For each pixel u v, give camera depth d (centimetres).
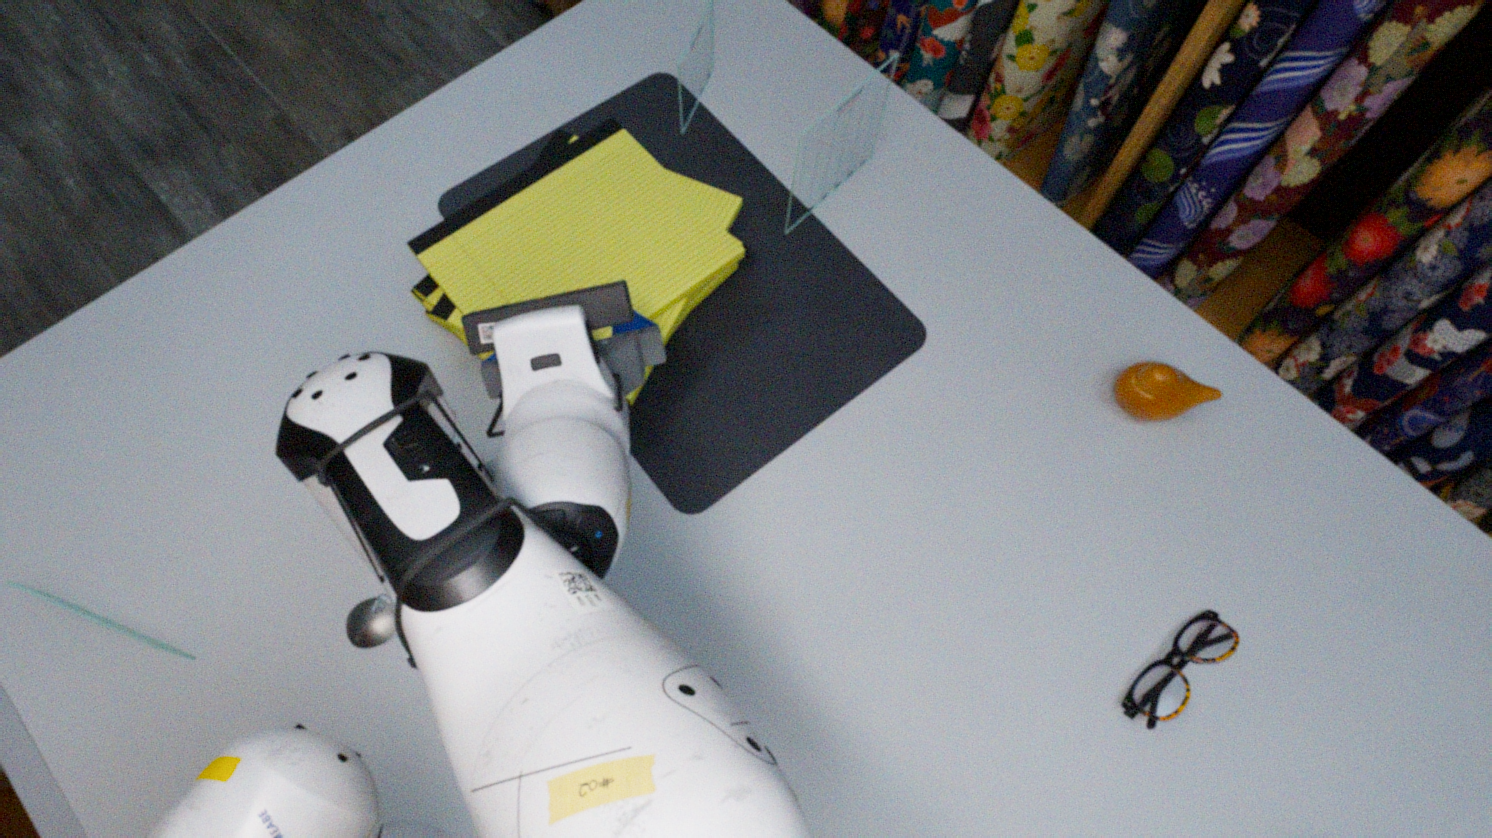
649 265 95.8
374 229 106.6
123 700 83.5
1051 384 99.0
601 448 55.4
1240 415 97.7
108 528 90.5
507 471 53.6
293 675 84.7
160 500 91.9
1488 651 87.2
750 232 106.6
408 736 82.5
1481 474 99.5
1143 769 82.2
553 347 61.0
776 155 112.2
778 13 122.8
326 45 234.1
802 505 92.6
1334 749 83.2
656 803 28.7
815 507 92.5
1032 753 82.6
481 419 96.2
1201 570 90.2
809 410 96.8
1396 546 91.6
